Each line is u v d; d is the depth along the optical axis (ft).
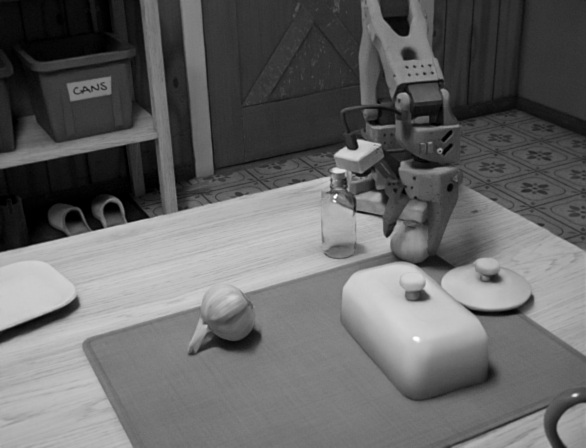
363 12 3.116
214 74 9.835
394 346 2.331
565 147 10.754
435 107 2.792
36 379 2.472
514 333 2.596
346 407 2.295
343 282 2.911
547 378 2.386
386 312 2.408
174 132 9.869
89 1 8.800
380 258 3.060
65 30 8.848
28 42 8.428
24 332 2.703
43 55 8.512
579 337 2.585
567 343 2.539
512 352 2.505
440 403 2.299
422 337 2.285
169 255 3.153
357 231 3.288
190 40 9.481
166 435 2.213
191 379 2.431
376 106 2.667
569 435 2.182
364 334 2.507
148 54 7.997
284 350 2.550
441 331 2.302
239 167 10.427
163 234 3.315
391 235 3.033
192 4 9.334
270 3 9.879
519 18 11.652
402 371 2.308
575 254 3.066
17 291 2.900
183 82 9.686
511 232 3.241
